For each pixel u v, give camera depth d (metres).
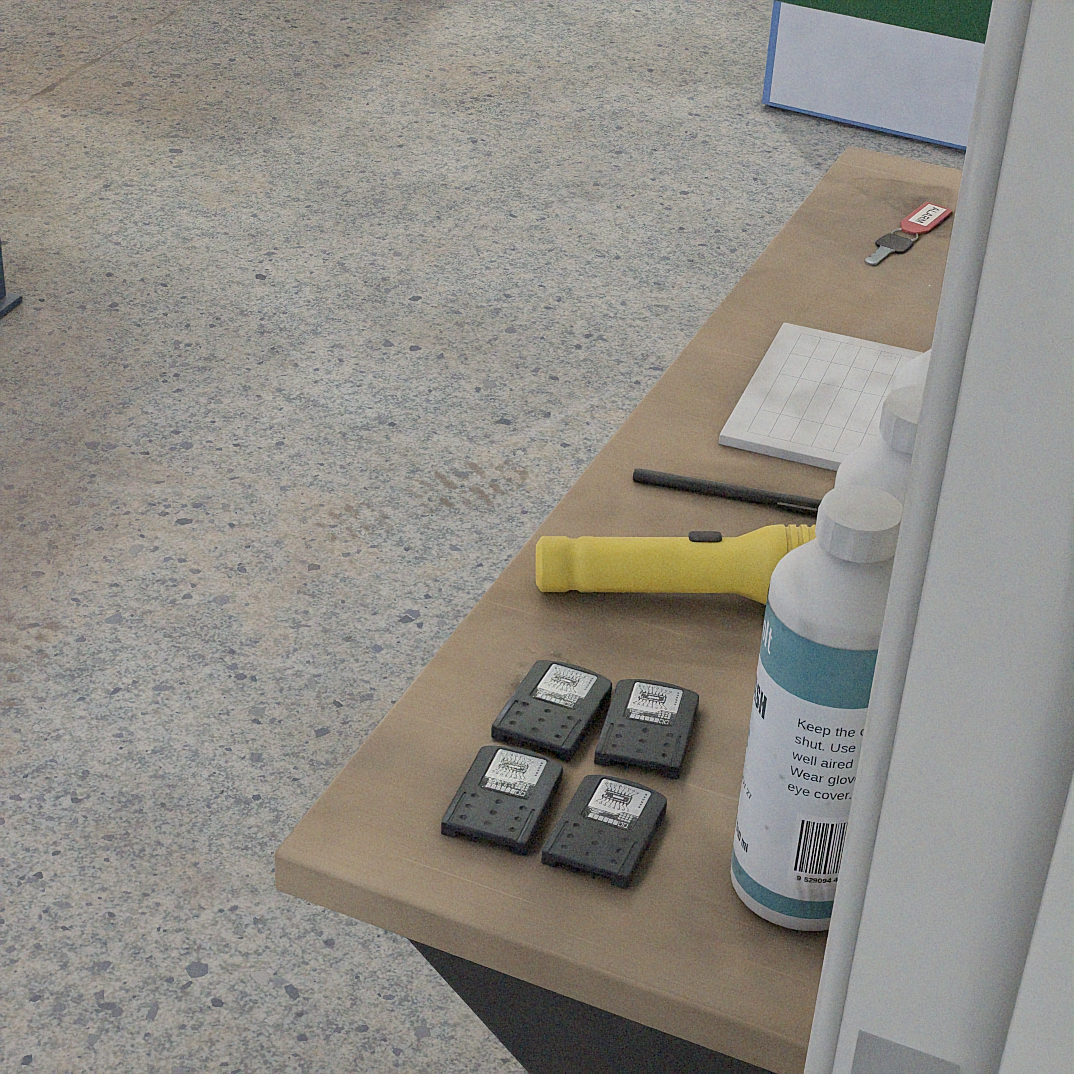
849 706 0.899
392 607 2.595
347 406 2.961
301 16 4.085
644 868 1.007
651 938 0.970
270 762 2.356
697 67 3.979
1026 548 0.565
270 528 2.716
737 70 3.977
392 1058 2.026
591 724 1.085
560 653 1.135
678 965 0.957
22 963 2.100
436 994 2.093
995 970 0.642
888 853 0.636
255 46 3.958
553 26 4.106
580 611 1.166
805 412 1.332
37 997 2.065
